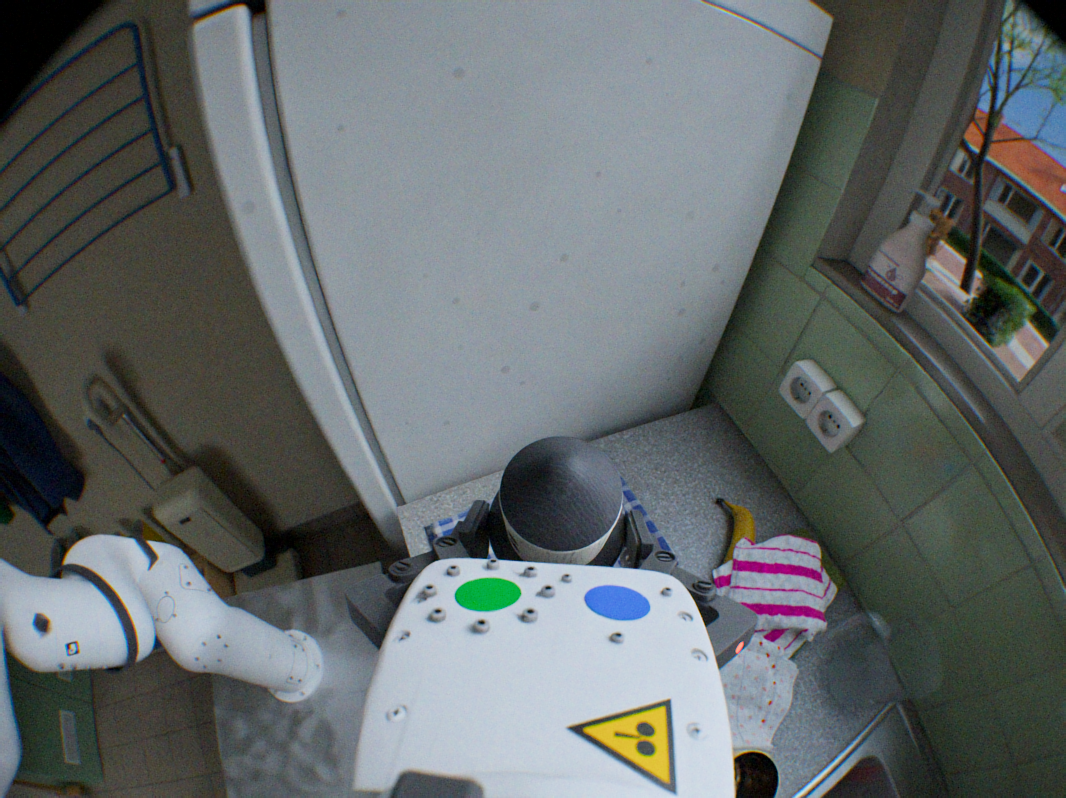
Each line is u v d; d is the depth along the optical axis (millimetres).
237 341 768
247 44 94
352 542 1512
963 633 381
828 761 440
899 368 396
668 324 565
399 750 71
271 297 284
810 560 521
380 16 126
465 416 549
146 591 302
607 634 109
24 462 398
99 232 327
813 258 447
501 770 67
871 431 472
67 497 600
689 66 232
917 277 339
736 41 206
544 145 281
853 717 473
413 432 526
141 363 622
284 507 1323
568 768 69
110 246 371
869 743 448
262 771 466
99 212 297
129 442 738
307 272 295
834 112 281
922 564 439
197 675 1136
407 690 86
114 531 887
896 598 496
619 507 168
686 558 590
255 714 513
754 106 283
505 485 167
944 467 374
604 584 136
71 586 178
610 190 347
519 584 131
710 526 621
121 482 797
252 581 1295
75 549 217
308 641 585
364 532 1539
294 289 292
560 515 154
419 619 112
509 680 90
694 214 407
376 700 84
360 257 302
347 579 658
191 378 754
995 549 320
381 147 226
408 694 85
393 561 1492
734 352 675
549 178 314
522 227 351
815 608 496
